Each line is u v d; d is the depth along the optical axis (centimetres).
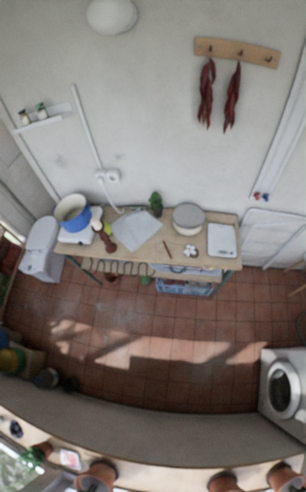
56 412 82.0
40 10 17.4
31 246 154.4
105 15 20.4
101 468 36.0
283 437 68.9
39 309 166.6
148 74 47.8
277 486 25.6
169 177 95.5
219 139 71.0
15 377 107.8
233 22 27.0
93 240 108.0
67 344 151.4
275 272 181.4
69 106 57.9
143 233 109.1
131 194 110.4
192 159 83.1
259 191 93.5
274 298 168.6
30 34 24.8
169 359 147.1
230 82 44.6
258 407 118.3
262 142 67.7
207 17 27.0
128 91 54.2
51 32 27.1
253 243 145.9
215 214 114.9
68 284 180.1
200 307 168.1
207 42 34.6
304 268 178.0
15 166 139.2
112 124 68.0
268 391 106.8
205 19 27.8
